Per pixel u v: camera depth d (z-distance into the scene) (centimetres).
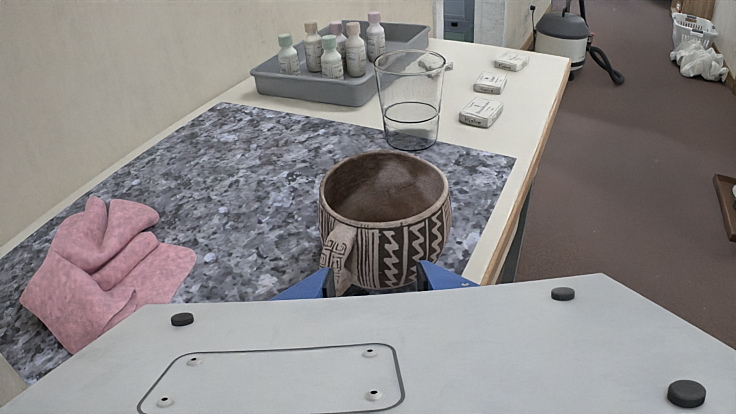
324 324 10.4
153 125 62.7
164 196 49.2
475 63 74.2
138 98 59.0
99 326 32.6
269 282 37.7
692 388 5.4
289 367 8.3
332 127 58.6
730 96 250.8
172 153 57.1
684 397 5.3
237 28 72.3
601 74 280.0
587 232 161.1
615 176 187.6
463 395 6.8
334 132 57.5
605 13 410.0
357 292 36.2
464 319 10.0
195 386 7.6
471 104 58.6
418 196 40.4
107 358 8.7
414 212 41.0
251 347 9.3
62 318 32.7
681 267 141.5
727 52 278.3
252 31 75.7
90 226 40.8
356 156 38.2
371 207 41.9
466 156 50.8
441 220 33.2
